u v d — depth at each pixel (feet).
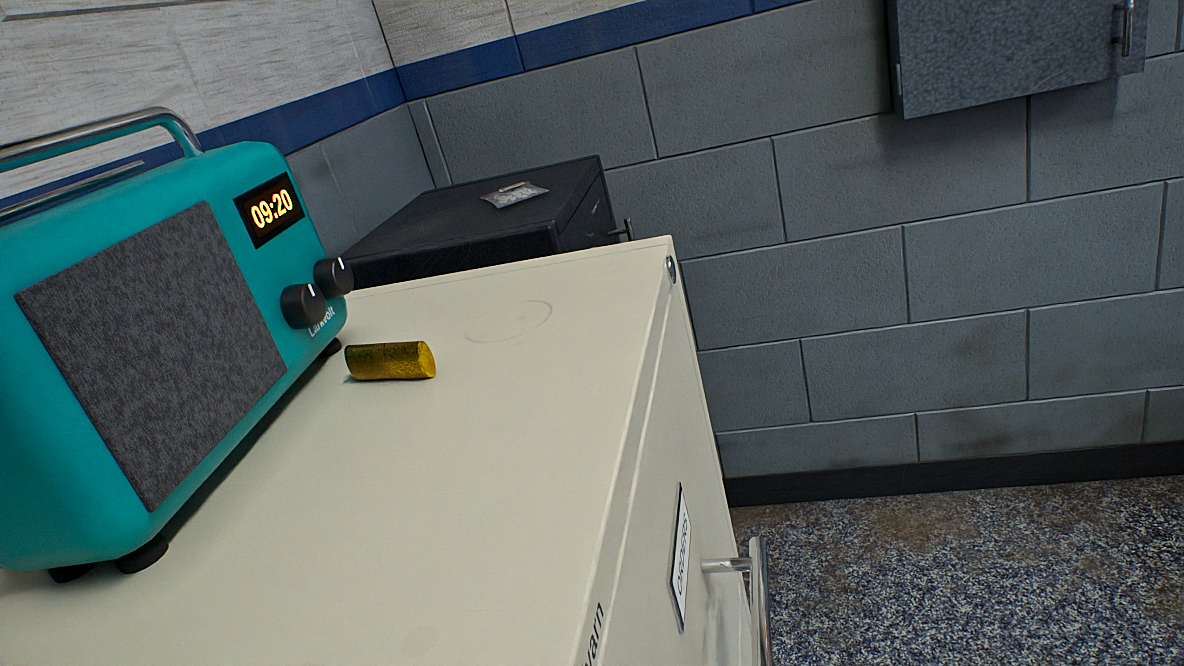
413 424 1.307
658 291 1.588
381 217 4.362
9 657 0.992
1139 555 4.562
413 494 1.104
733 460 5.697
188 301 1.205
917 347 4.995
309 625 0.901
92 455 0.994
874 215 4.644
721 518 2.075
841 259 4.813
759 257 4.909
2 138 2.249
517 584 0.875
